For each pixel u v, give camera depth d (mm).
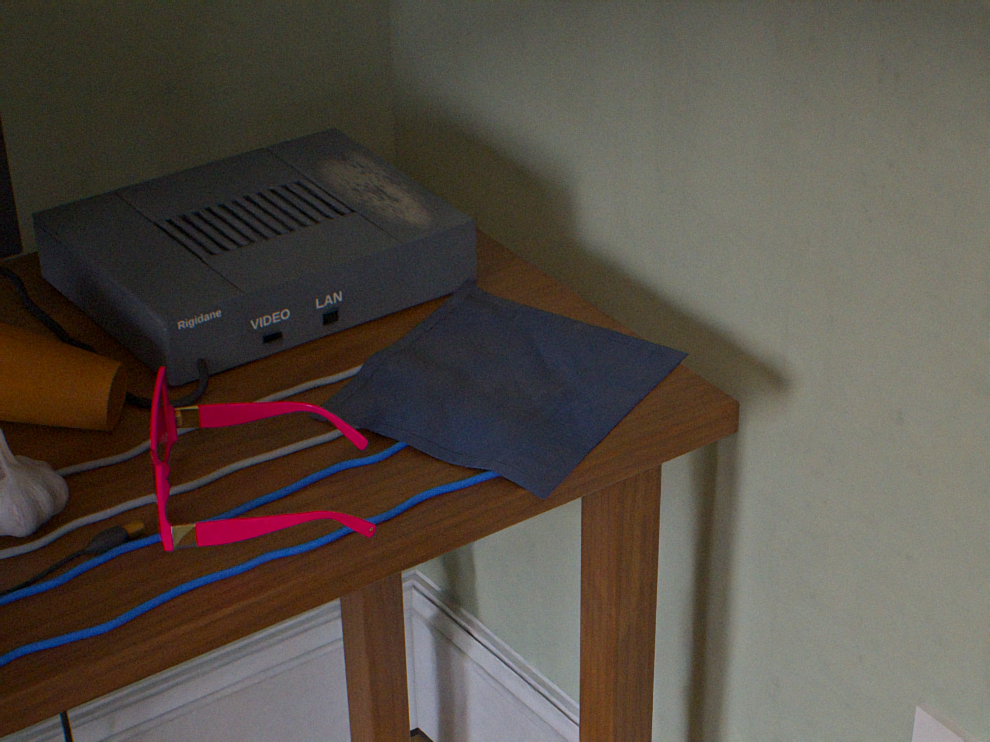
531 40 1792
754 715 1926
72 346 1529
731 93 1622
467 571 2237
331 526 1473
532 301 1720
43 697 1335
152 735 2171
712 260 1719
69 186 1824
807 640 1819
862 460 1671
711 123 1654
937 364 1563
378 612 2084
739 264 1694
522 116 1844
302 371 1623
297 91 1922
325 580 1439
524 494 1521
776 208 1634
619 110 1737
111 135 1825
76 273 1644
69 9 1743
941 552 1641
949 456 1591
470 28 1853
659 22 1655
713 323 1750
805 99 1562
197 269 1614
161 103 1840
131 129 1834
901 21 1458
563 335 1680
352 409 1580
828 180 1577
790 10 1538
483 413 1579
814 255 1621
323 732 2329
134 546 1438
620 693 1774
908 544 1667
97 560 1422
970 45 1419
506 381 1623
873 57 1492
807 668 1835
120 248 1632
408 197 1719
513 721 2239
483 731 2300
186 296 1582
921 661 1711
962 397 1556
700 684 1975
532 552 2118
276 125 1926
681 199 1719
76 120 1797
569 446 1559
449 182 1974
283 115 1925
